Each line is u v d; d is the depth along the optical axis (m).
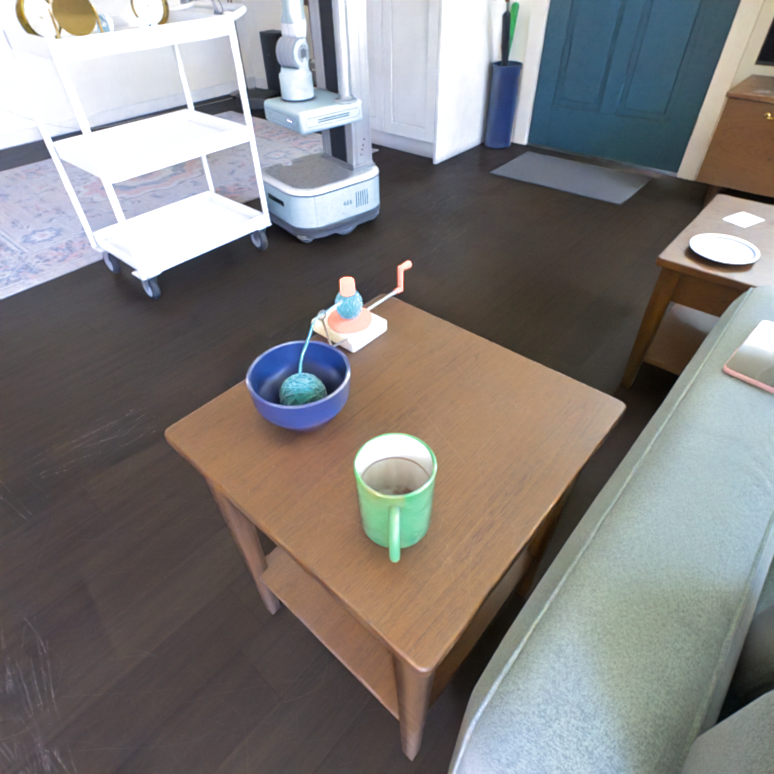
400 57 2.757
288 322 1.798
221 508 0.775
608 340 1.669
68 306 1.917
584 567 0.464
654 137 2.690
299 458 0.622
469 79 2.850
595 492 1.225
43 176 2.977
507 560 0.515
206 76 4.221
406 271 2.042
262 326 1.784
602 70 2.695
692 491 0.511
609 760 0.351
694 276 1.177
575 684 0.385
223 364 1.632
